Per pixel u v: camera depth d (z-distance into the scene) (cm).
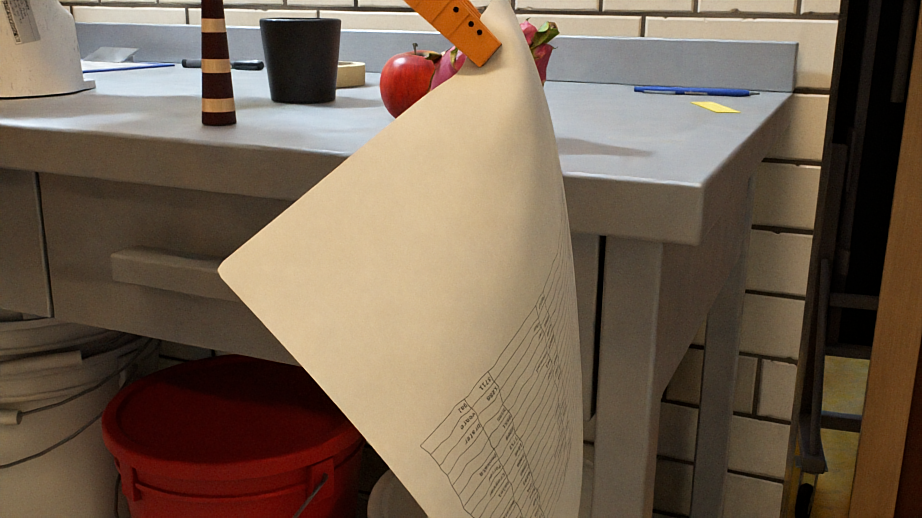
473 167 40.3
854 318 196.0
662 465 133.1
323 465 104.0
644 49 116.9
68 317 86.5
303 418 110.5
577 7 122.0
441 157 40.1
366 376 37.7
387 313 38.4
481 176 40.3
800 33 111.9
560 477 47.9
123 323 83.8
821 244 185.9
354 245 38.6
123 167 73.6
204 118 77.5
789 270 119.2
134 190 79.4
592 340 65.6
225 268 37.3
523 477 43.2
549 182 44.0
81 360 113.3
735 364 116.7
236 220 75.8
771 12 112.6
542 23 124.4
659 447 132.6
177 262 75.6
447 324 39.2
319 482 104.1
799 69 112.9
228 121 77.6
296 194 67.6
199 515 101.8
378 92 106.1
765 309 121.7
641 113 89.4
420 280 39.0
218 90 76.7
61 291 86.1
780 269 119.7
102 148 74.0
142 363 124.3
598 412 66.5
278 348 77.3
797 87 113.5
